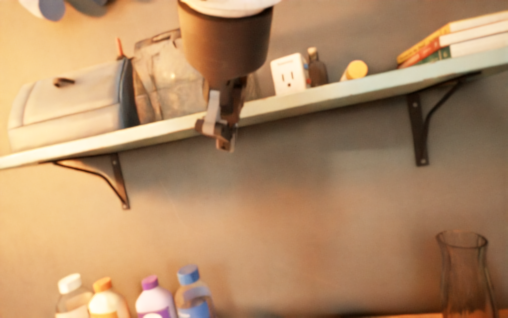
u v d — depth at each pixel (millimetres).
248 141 565
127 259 655
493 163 483
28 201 695
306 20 517
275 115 419
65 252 690
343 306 565
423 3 477
